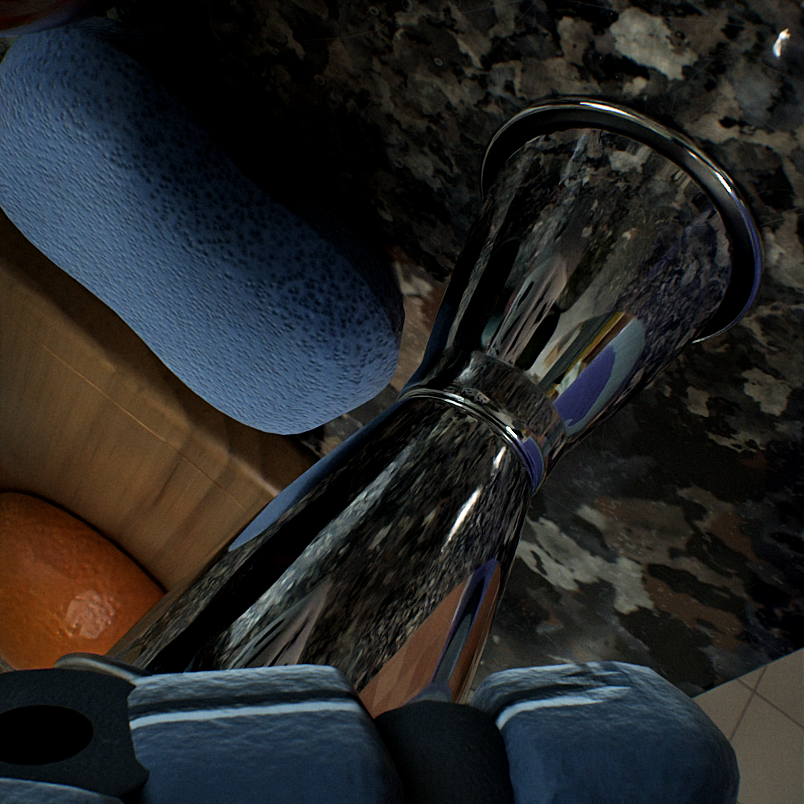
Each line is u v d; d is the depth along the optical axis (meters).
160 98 0.213
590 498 0.255
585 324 0.171
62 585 0.365
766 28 0.159
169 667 0.136
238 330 0.235
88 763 0.075
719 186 0.180
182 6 0.215
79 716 0.087
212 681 0.085
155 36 0.224
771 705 1.814
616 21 0.170
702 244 0.179
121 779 0.074
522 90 0.188
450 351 0.172
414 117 0.204
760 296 0.192
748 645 0.263
